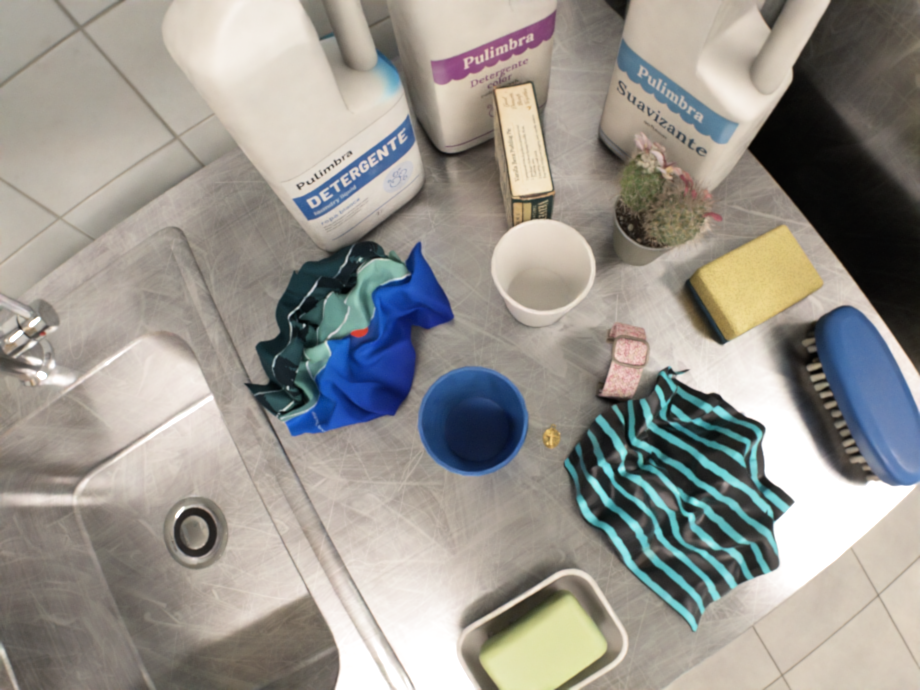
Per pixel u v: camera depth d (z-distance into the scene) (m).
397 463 0.428
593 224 0.464
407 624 0.396
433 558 0.407
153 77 0.415
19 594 0.464
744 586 0.380
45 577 0.510
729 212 0.457
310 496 0.427
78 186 0.461
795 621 1.120
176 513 0.600
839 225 0.487
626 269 0.452
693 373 0.425
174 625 0.568
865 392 0.364
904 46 0.320
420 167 0.455
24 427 0.472
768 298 0.403
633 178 0.368
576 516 0.406
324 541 0.413
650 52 0.347
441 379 0.371
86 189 0.470
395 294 0.428
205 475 0.610
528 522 0.408
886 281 0.463
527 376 0.436
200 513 0.599
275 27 0.254
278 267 0.480
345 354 0.426
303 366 0.432
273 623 0.562
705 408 0.387
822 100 0.423
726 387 0.420
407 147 0.414
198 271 0.484
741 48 0.329
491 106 0.444
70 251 0.522
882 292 0.475
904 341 0.476
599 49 0.512
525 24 0.370
